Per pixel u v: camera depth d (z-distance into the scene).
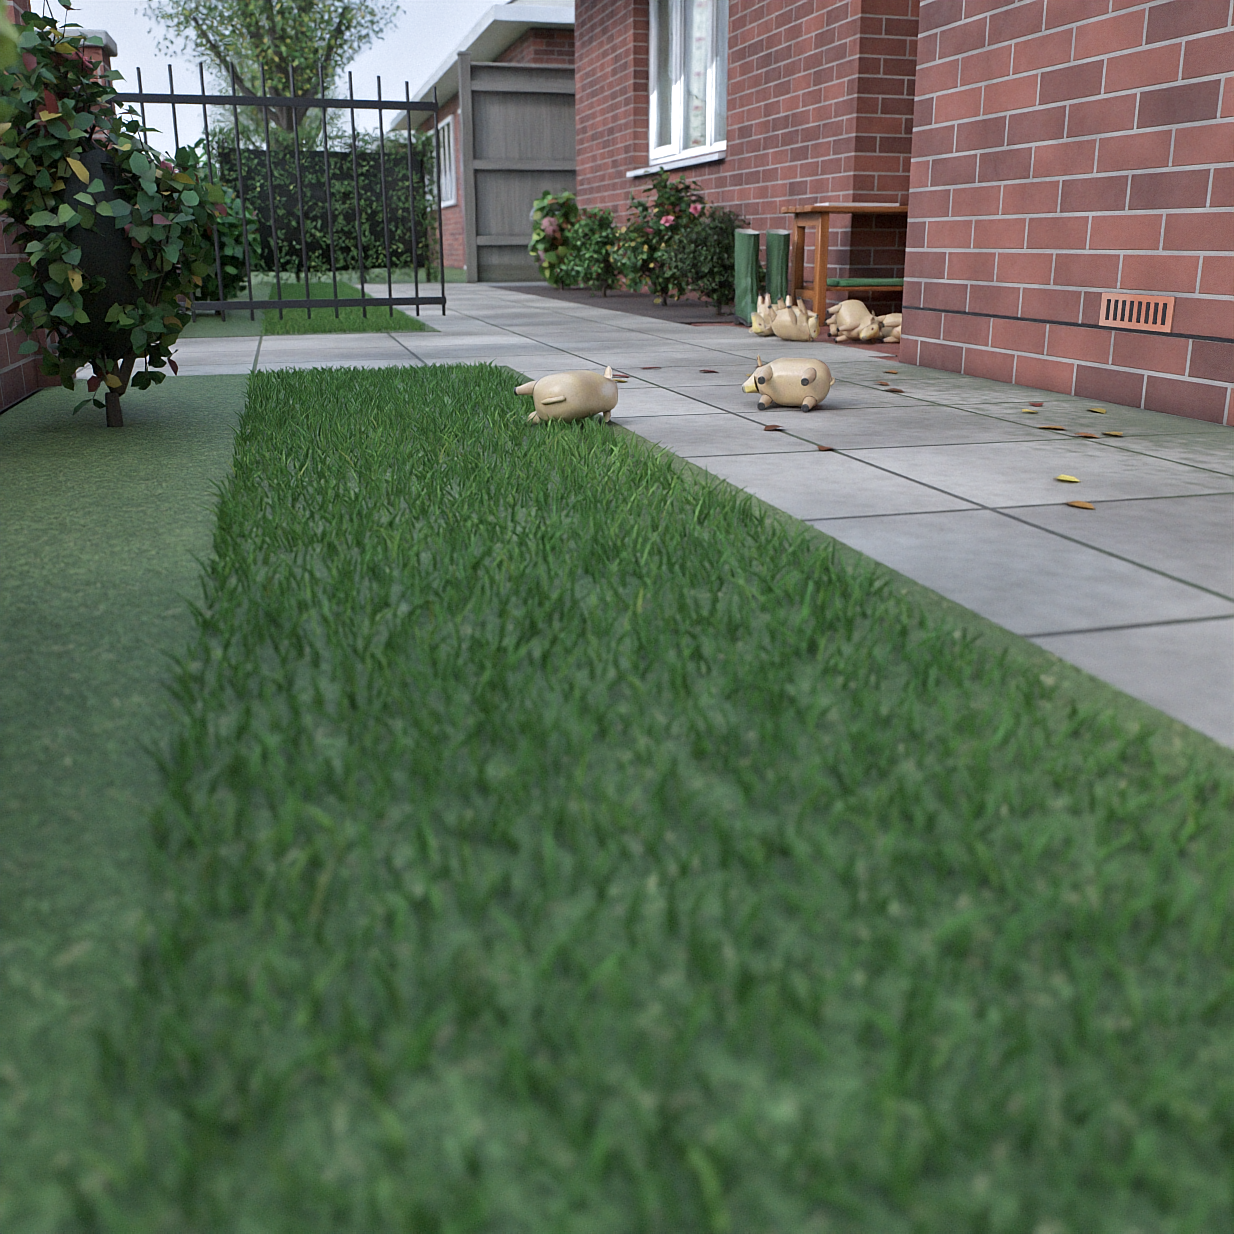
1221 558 1.222
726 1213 0.392
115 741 0.770
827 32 5.039
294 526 1.302
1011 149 2.682
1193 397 2.201
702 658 0.919
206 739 0.744
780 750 0.755
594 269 7.214
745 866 0.611
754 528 1.337
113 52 3.990
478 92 10.128
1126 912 0.549
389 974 0.523
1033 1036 0.457
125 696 0.848
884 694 0.848
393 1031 0.462
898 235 5.054
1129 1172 0.402
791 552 1.190
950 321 2.995
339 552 1.189
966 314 2.917
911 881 0.599
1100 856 0.620
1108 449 1.876
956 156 2.902
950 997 0.506
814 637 0.972
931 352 3.097
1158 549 1.258
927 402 2.435
